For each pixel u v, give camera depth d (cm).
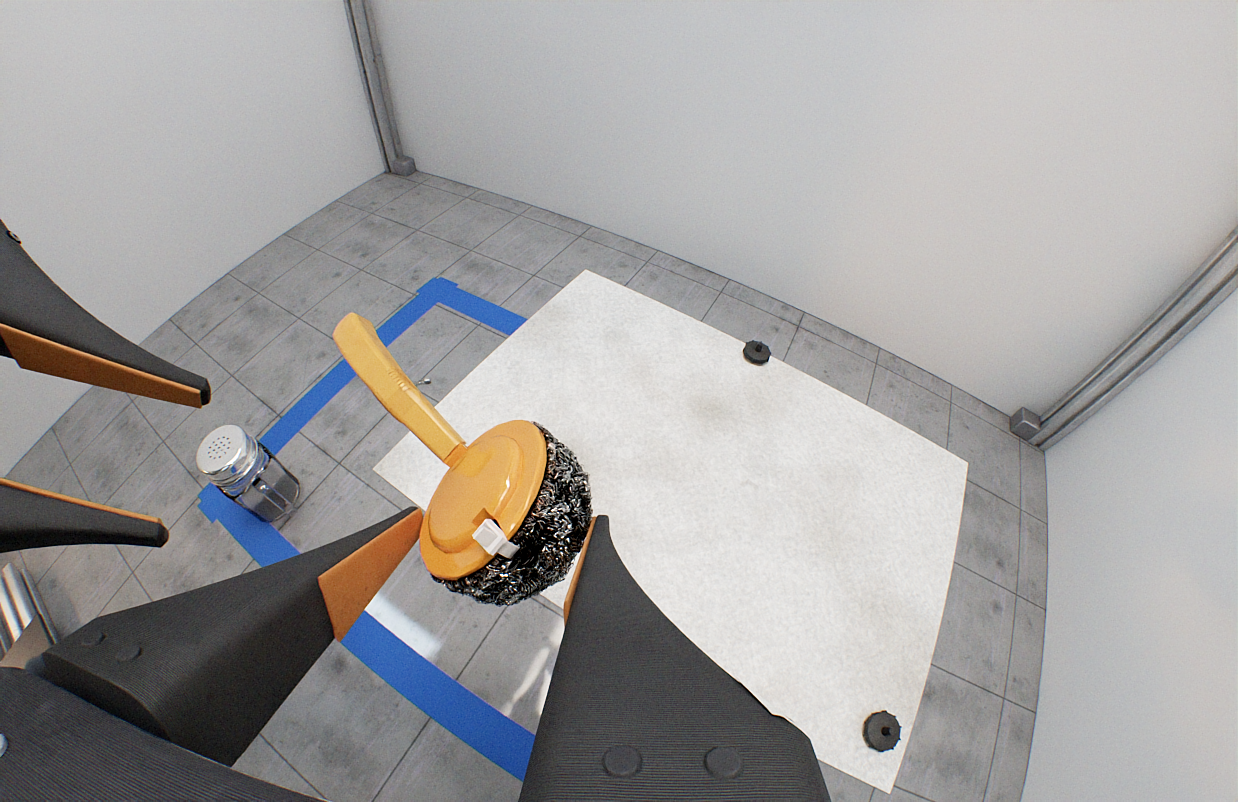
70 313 6.7
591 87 49.1
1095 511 35.9
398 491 40.2
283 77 48.7
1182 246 27.2
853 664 34.1
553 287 57.2
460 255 60.0
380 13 51.6
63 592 29.6
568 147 57.2
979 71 29.2
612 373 49.5
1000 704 32.1
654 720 5.3
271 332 50.2
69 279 36.0
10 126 23.2
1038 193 33.3
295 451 41.5
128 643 5.3
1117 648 26.4
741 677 33.3
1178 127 21.8
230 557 34.8
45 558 30.9
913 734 31.0
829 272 52.4
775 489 43.0
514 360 49.5
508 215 66.2
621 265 60.7
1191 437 26.5
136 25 29.2
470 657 33.0
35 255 31.2
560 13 43.2
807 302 57.2
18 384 33.9
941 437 48.6
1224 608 18.4
